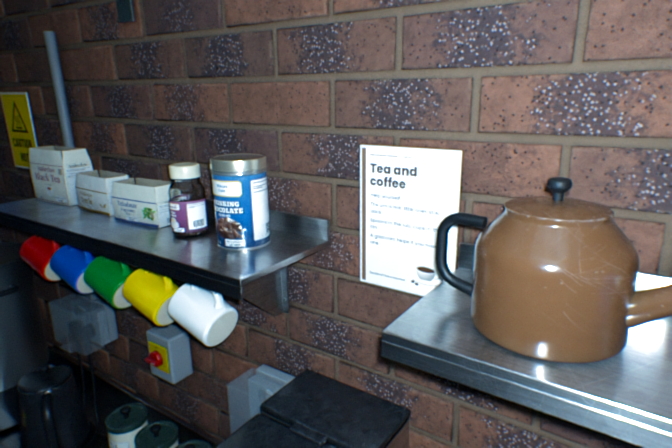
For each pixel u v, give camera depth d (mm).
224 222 791
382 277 797
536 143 627
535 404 446
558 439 705
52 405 1162
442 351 490
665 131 543
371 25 713
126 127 1124
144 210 941
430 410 815
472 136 672
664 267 579
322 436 693
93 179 1044
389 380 854
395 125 729
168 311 831
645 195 566
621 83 555
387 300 814
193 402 1238
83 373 1406
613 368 455
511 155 643
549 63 594
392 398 857
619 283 442
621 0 538
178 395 1271
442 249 584
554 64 595
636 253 465
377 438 687
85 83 1189
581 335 449
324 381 820
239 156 809
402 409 747
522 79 613
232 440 703
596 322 447
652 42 531
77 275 1010
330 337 908
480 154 666
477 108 660
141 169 1129
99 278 954
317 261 884
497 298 481
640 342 500
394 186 744
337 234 843
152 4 976
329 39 759
